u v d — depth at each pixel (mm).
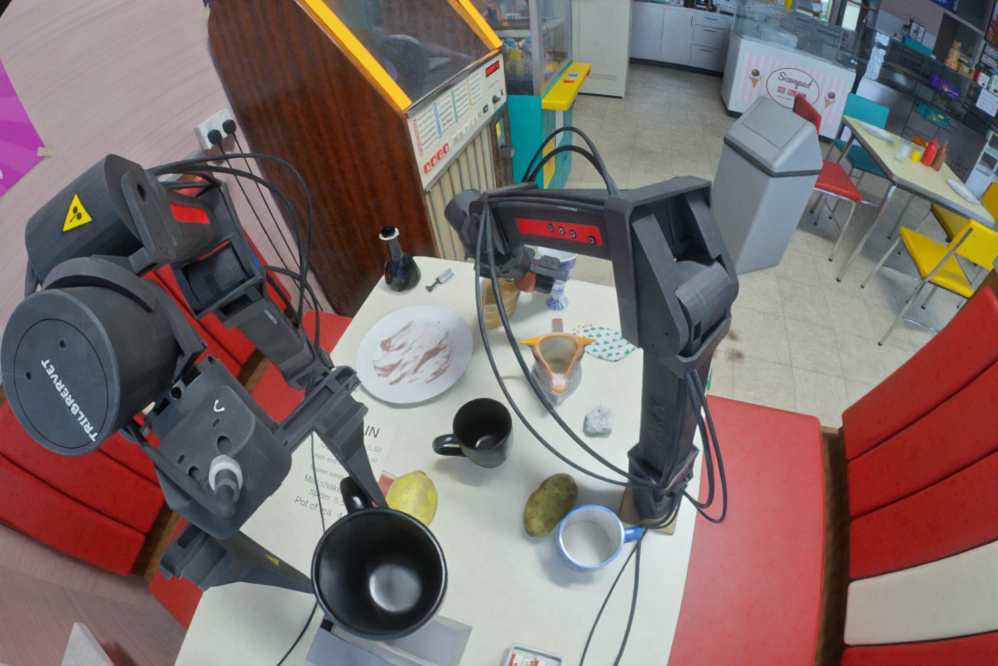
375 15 1199
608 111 3222
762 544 701
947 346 481
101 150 559
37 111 363
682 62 4119
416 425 659
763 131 1357
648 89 3660
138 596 755
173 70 658
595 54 3142
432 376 712
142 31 521
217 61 773
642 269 256
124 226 130
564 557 446
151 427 150
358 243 1224
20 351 73
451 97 999
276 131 926
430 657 367
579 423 639
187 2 591
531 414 657
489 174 1431
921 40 2517
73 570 552
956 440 411
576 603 469
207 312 350
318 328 575
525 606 472
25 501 412
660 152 2673
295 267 1359
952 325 474
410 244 1158
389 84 777
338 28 674
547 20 2103
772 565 668
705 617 629
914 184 1144
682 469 413
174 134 743
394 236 756
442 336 766
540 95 1417
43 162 423
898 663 327
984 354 380
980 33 1786
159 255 148
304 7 621
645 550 504
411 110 832
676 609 445
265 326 443
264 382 1076
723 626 610
